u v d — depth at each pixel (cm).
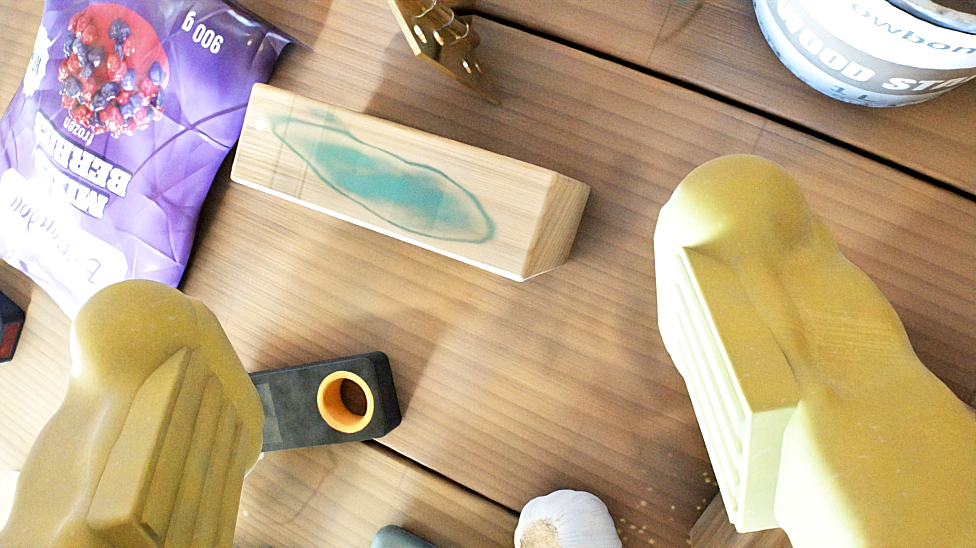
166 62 30.7
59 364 39.9
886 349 6.7
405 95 32.2
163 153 32.4
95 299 8.5
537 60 30.4
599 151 30.1
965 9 15.6
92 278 35.0
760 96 28.1
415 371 33.4
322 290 34.4
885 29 18.1
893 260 27.3
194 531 7.7
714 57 28.4
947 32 16.4
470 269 32.2
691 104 28.8
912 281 27.1
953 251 26.6
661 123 29.3
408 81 32.1
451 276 32.5
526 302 31.6
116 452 7.3
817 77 25.9
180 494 7.5
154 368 8.4
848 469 5.6
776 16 24.6
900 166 27.3
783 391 6.3
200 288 36.4
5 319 38.8
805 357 6.7
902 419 5.9
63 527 6.5
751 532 24.0
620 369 30.7
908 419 5.9
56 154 32.6
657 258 9.2
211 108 31.6
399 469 34.2
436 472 34.2
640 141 29.6
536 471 32.3
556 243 26.3
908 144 26.7
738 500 7.2
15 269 40.2
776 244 7.9
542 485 32.2
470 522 33.4
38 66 33.0
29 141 34.0
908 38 17.9
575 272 30.9
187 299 9.2
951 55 18.1
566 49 30.1
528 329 31.7
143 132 32.1
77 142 32.3
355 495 35.0
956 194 26.4
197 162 32.8
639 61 29.3
